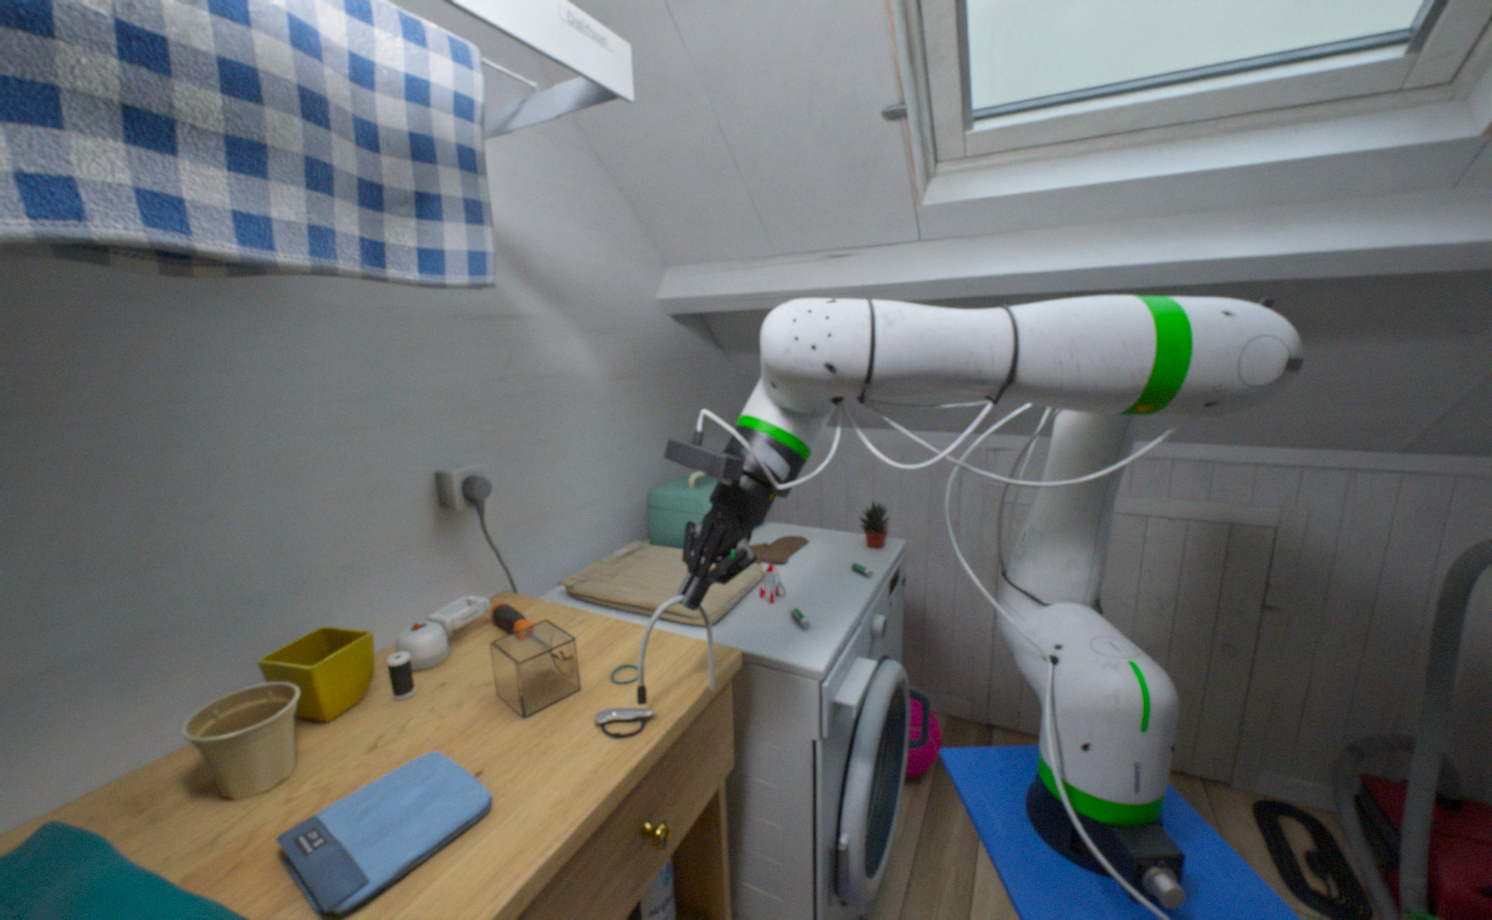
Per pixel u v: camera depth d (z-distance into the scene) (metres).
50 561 0.553
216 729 0.590
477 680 0.768
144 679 0.620
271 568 0.721
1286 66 0.847
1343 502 1.415
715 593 1.018
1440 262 0.818
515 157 1.010
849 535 1.376
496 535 1.030
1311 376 1.209
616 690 0.738
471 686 0.755
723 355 1.733
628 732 0.657
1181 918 0.600
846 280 1.196
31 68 0.314
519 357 1.049
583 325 1.192
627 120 1.096
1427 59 0.776
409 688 0.731
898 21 0.843
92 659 0.583
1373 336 1.080
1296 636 1.511
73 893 0.415
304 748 0.643
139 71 0.350
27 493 0.537
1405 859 1.108
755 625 0.956
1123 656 0.647
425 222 0.530
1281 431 1.389
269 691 0.624
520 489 1.073
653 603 0.985
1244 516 1.501
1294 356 0.535
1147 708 0.609
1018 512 1.756
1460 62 0.770
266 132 0.410
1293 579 1.479
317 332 0.750
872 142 1.003
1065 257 1.017
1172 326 0.540
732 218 1.248
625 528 1.364
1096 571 0.783
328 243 0.464
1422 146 0.786
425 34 0.522
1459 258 0.805
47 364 0.543
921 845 1.486
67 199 0.330
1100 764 0.637
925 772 1.736
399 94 0.502
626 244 1.296
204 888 0.475
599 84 0.570
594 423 1.242
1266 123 0.881
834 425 1.969
